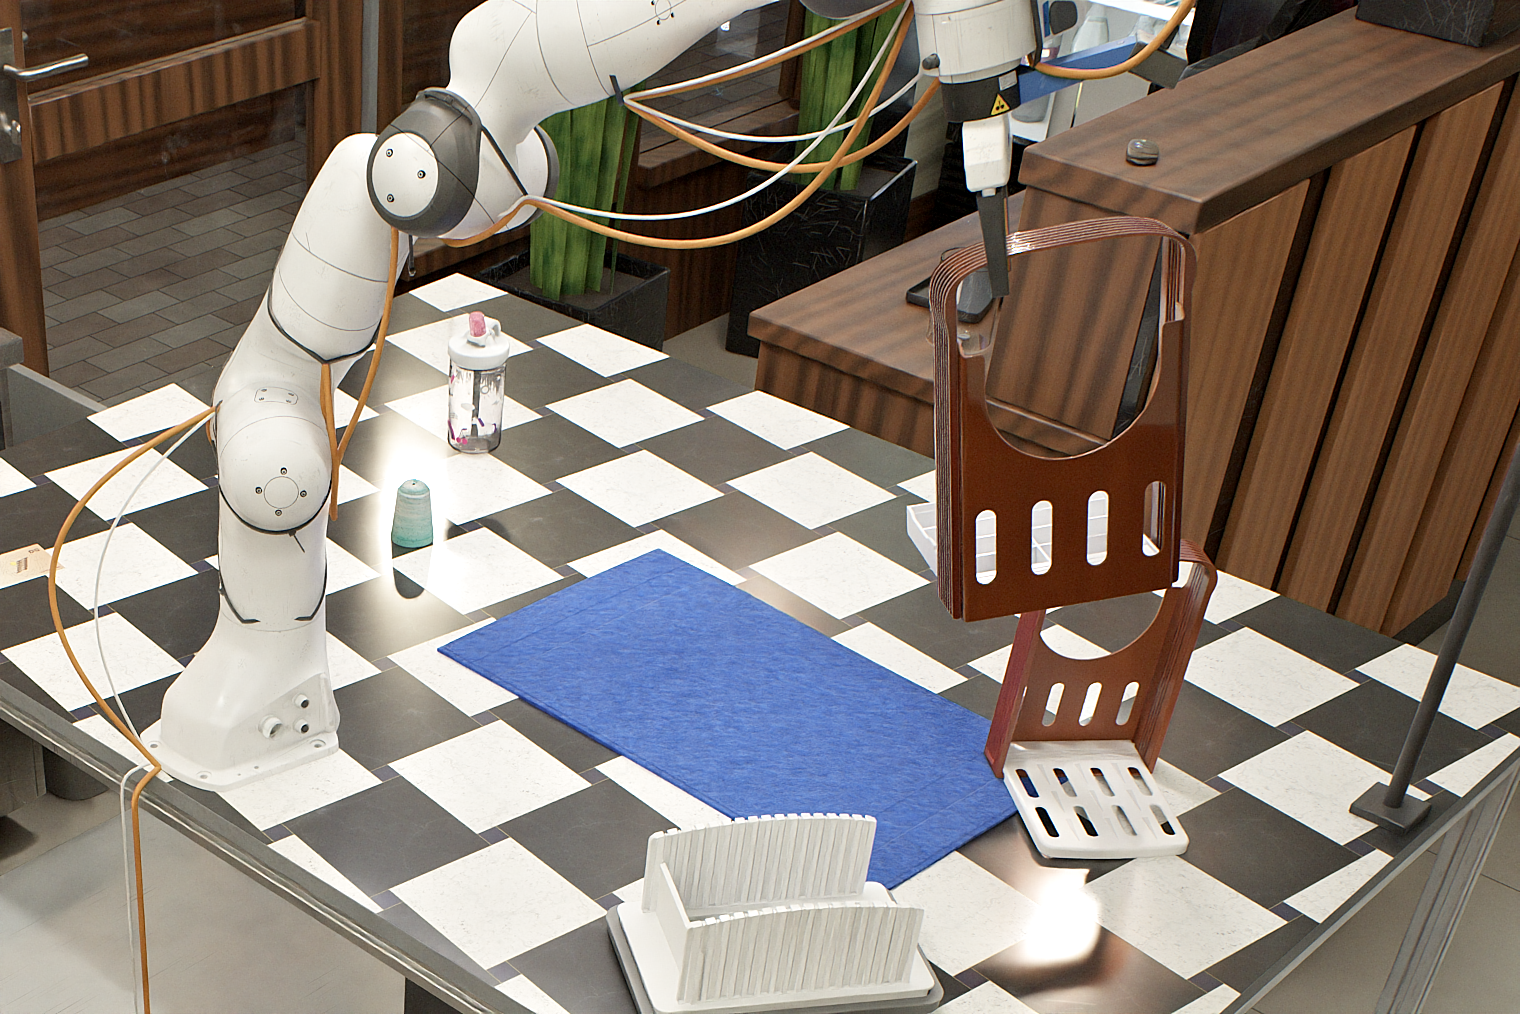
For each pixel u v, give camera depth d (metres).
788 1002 2.009
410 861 2.211
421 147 1.894
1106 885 2.189
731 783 2.313
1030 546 1.925
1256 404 3.121
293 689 2.309
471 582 2.642
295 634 2.286
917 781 2.319
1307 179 2.839
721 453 2.908
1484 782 2.353
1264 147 2.792
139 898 2.384
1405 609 4.013
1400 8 3.157
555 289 4.489
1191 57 5.065
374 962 3.115
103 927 3.172
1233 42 5.129
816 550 2.708
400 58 4.234
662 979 2.031
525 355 3.139
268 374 2.164
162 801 2.356
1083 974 2.082
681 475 2.859
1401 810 2.271
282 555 2.213
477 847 2.230
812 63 4.837
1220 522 3.236
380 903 2.158
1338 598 3.782
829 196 4.923
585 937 2.119
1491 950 3.530
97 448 2.906
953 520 1.921
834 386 3.167
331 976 3.091
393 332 3.197
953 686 2.471
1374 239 3.085
